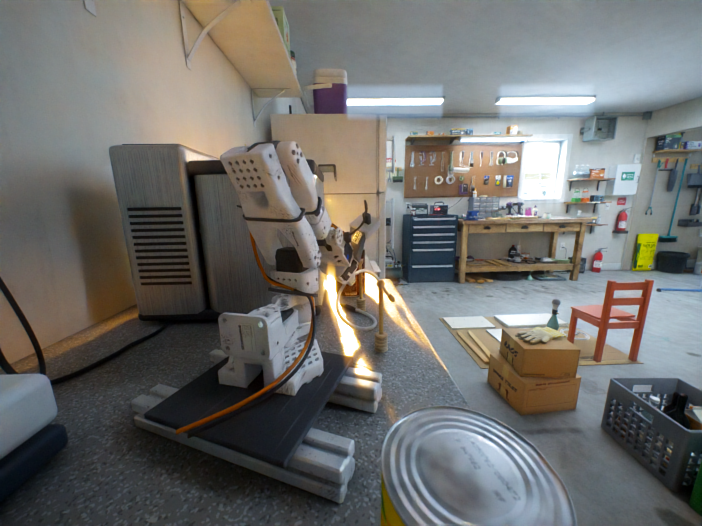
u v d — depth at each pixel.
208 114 0.999
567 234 4.414
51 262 0.454
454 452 0.129
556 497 0.109
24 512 0.199
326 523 0.189
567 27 2.062
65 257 0.477
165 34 0.762
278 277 0.328
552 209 4.323
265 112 1.747
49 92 0.456
